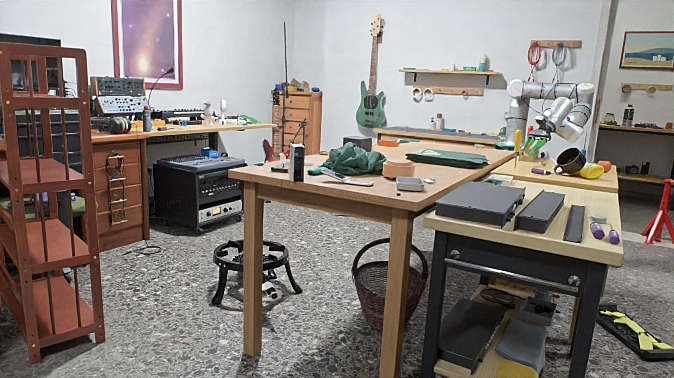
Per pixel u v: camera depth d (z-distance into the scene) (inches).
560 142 160.16
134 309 87.99
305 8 214.86
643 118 211.95
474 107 173.19
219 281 92.64
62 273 92.85
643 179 198.09
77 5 130.83
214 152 145.28
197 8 168.21
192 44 168.82
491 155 100.64
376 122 189.92
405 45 182.86
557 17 154.31
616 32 211.81
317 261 117.42
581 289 47.95
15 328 78.94
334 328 84.91
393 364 61.20
